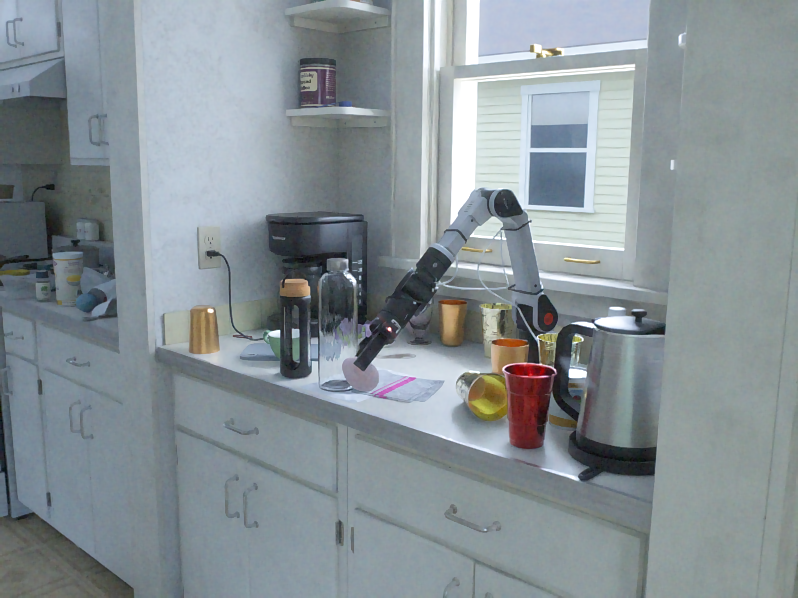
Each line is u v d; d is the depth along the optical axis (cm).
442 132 212.9
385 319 149.9
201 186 202.7
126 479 225.9
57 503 264.6
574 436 131.0
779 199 90.3
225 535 192.1
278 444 172.1
